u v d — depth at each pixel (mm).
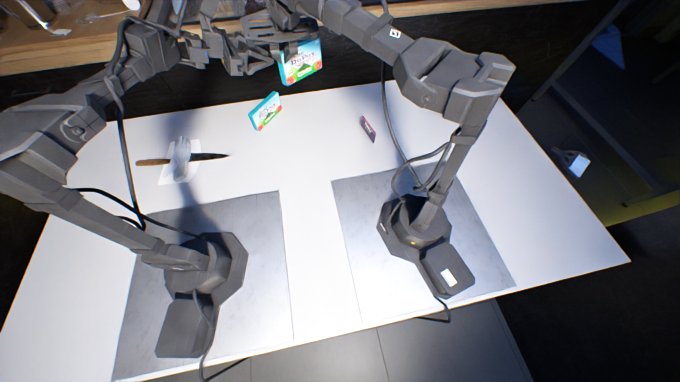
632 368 642
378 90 915
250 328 512
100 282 571
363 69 1048
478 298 547
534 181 704
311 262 592
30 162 215
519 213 653
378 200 665
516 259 590
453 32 970
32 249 907
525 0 902
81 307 543
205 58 448
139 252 381
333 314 534
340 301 547
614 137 1414
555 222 638
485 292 543
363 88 922
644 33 2331
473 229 619
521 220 642
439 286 520
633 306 619
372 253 591
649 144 1664
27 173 218
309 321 527
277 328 511
